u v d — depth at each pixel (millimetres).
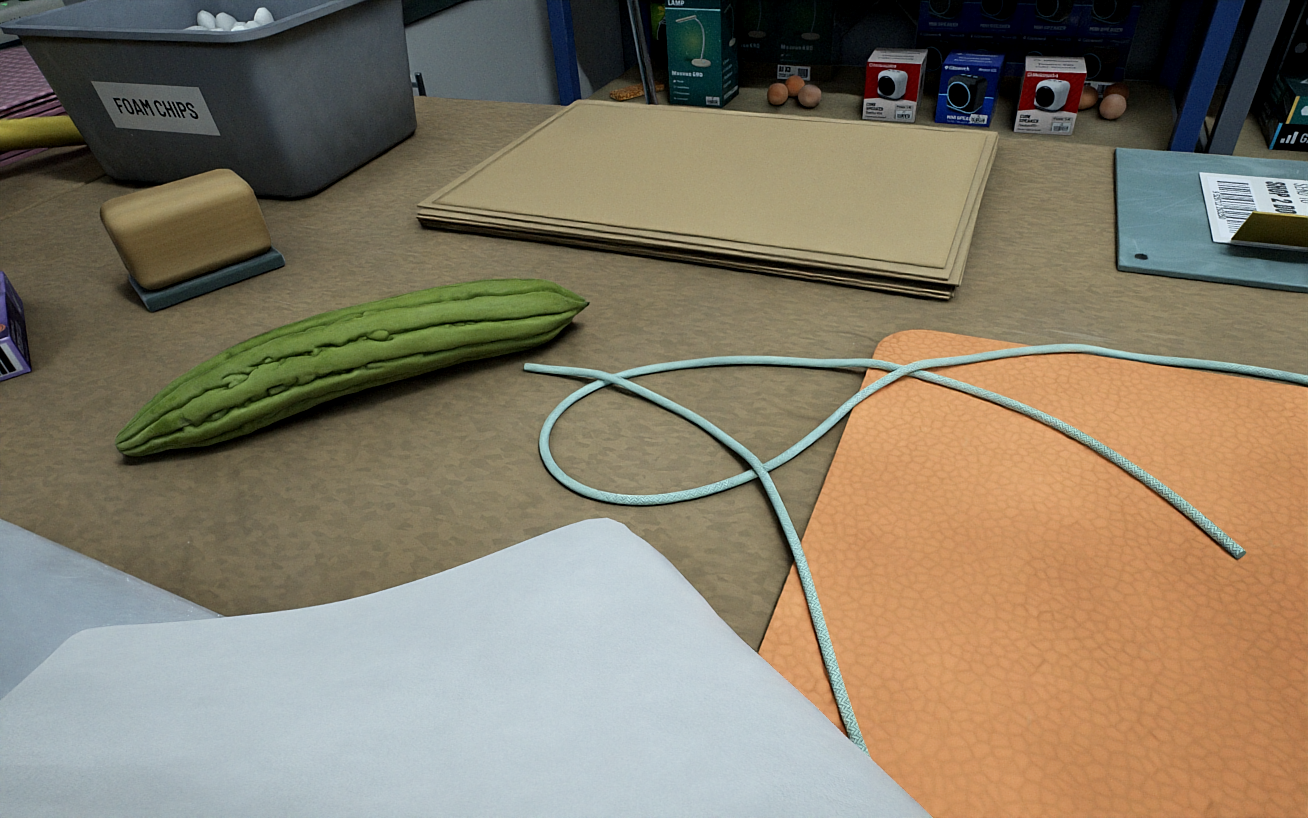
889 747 208
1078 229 432
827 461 301
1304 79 1385
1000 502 273
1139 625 231
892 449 297
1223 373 327
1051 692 217
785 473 298
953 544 260
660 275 420
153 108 516
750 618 248
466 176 513
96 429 346
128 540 291
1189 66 1671
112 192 565
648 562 234
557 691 178
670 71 1728
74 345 403
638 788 147
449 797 144
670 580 228
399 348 333
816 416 322
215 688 186
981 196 448
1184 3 1583
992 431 301
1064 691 217
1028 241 425
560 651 193
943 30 1679
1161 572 245
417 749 160
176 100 504
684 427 322
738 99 1768
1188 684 216
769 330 373
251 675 194
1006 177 490
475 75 1541
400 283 432
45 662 196
